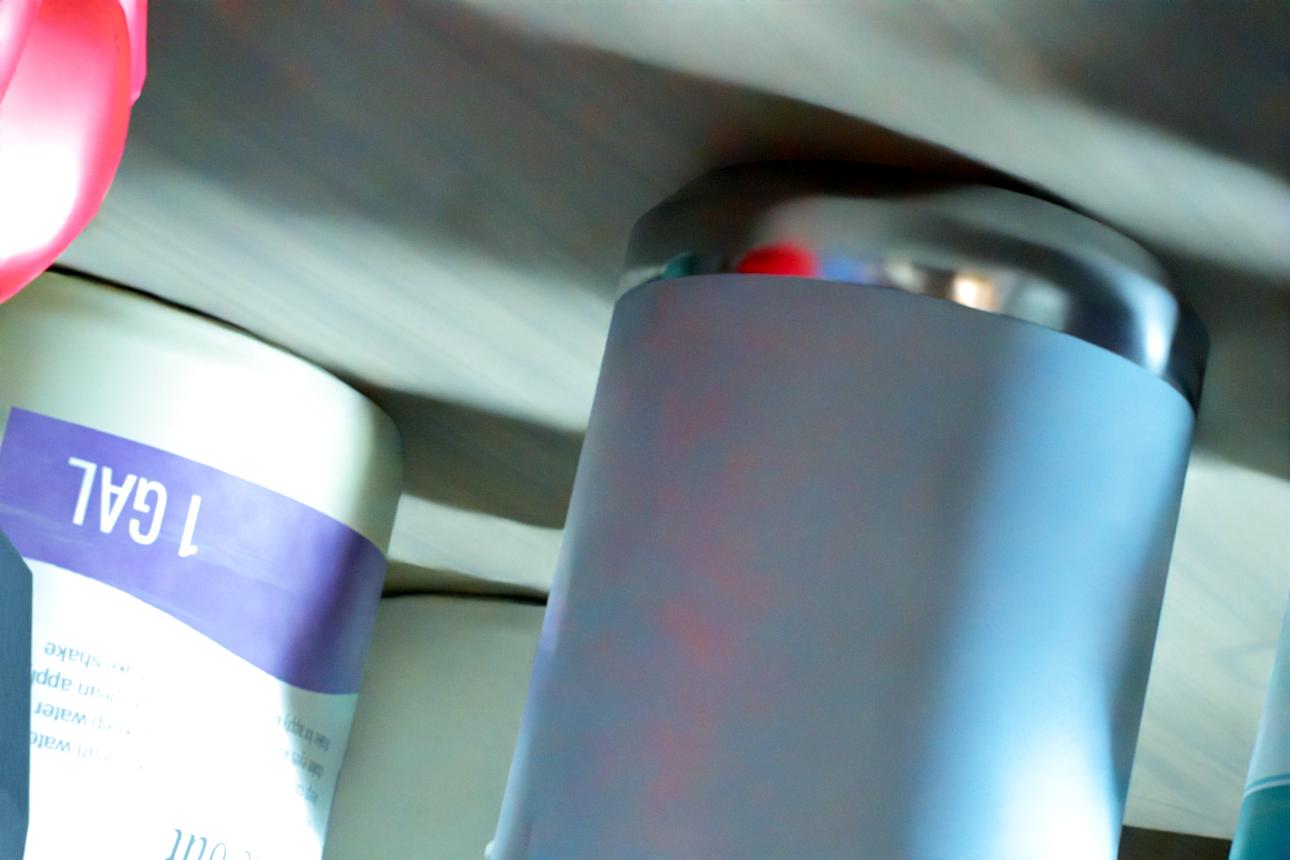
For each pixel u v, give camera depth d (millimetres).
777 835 407
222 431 595
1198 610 672
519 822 431
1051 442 422
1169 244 447
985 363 420
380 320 579
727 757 411
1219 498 577
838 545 414
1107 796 430
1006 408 420
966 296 421
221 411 595
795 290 425
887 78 407
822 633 412
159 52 457
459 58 433
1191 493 578
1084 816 424
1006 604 417
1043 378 422
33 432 577
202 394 592
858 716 410
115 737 578
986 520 417
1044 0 372
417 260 535
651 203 478
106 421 583
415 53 435
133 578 582
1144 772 887
